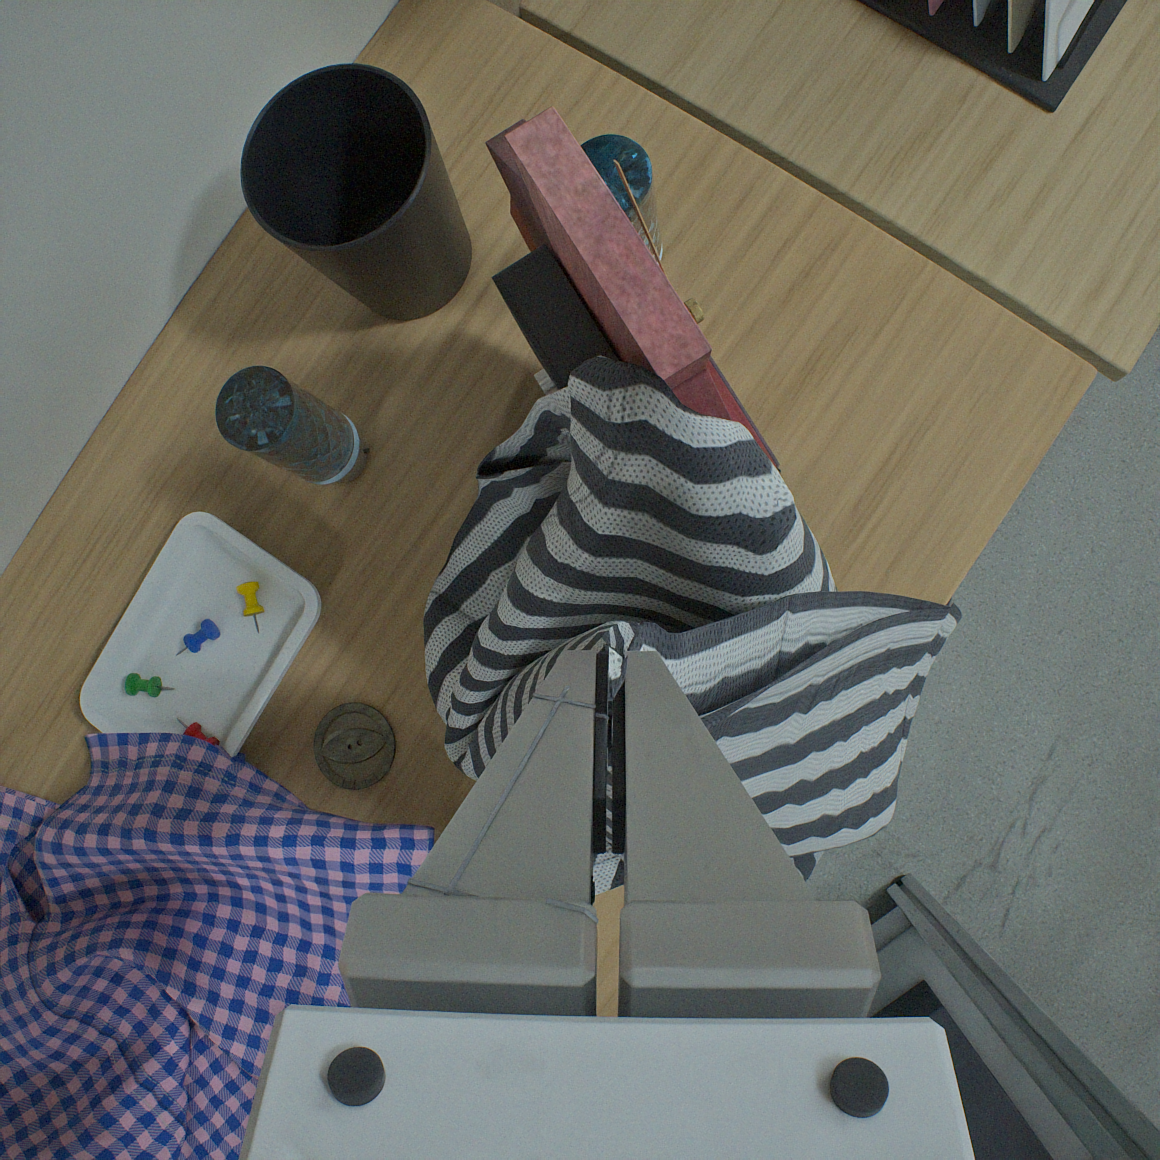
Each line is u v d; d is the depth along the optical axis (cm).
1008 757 131.1
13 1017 40.8
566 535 26.2
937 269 41.9
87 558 46.0
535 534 29.1
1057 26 47.5
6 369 39.4
